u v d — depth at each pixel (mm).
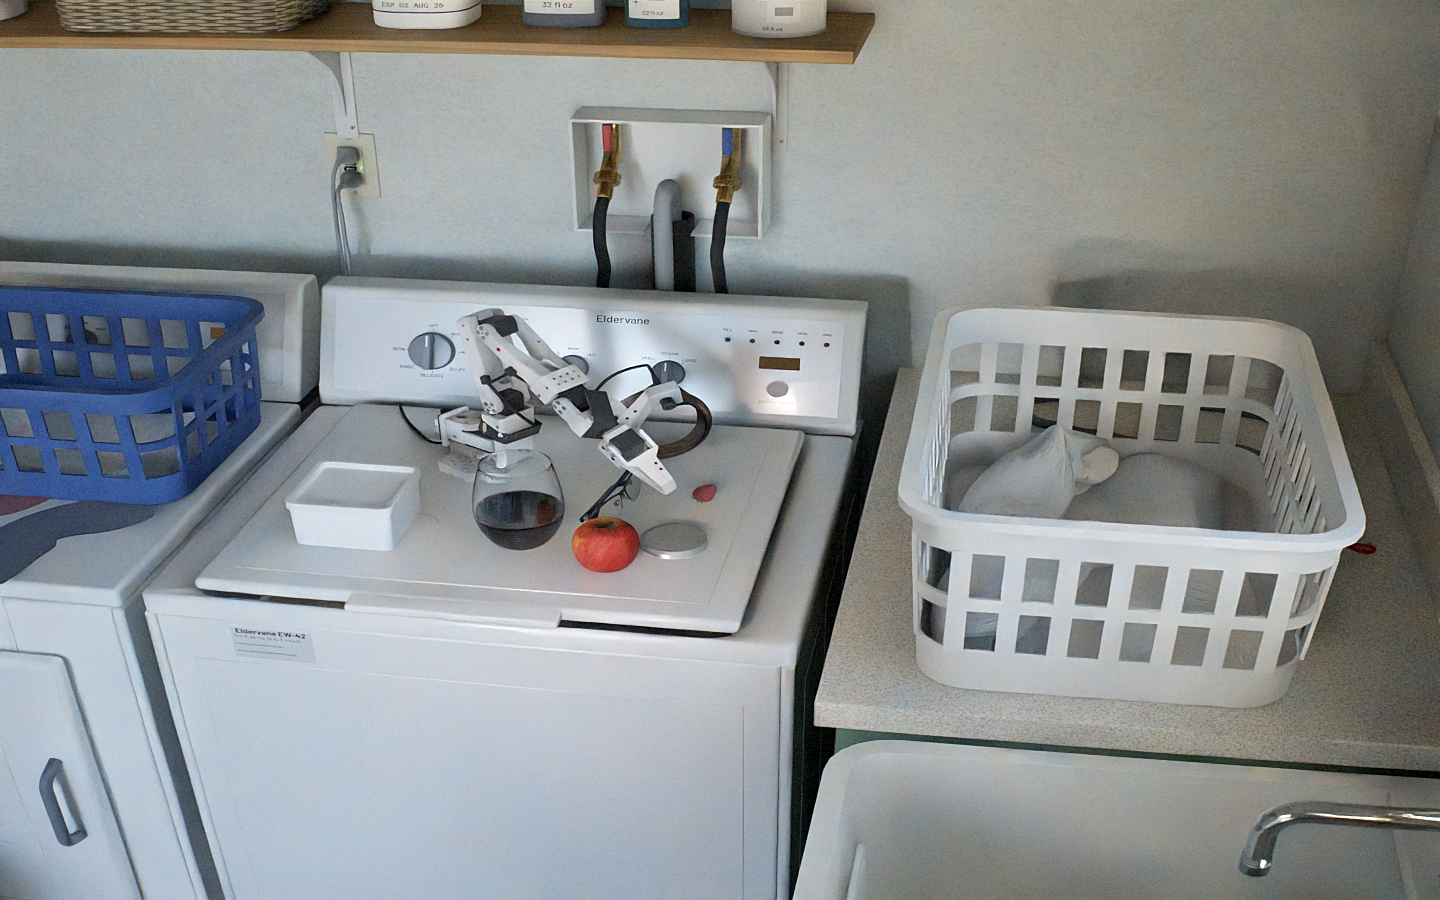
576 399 1956
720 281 2297
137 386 2333
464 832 2032
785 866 1983
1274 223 2261
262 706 1962
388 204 2448
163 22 2108
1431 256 2114
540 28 2103
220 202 2488
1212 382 2410
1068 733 1677
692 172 2344
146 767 2059
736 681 1829
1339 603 1867
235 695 1959
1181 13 2121
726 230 2332
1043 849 1710
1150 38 2145
